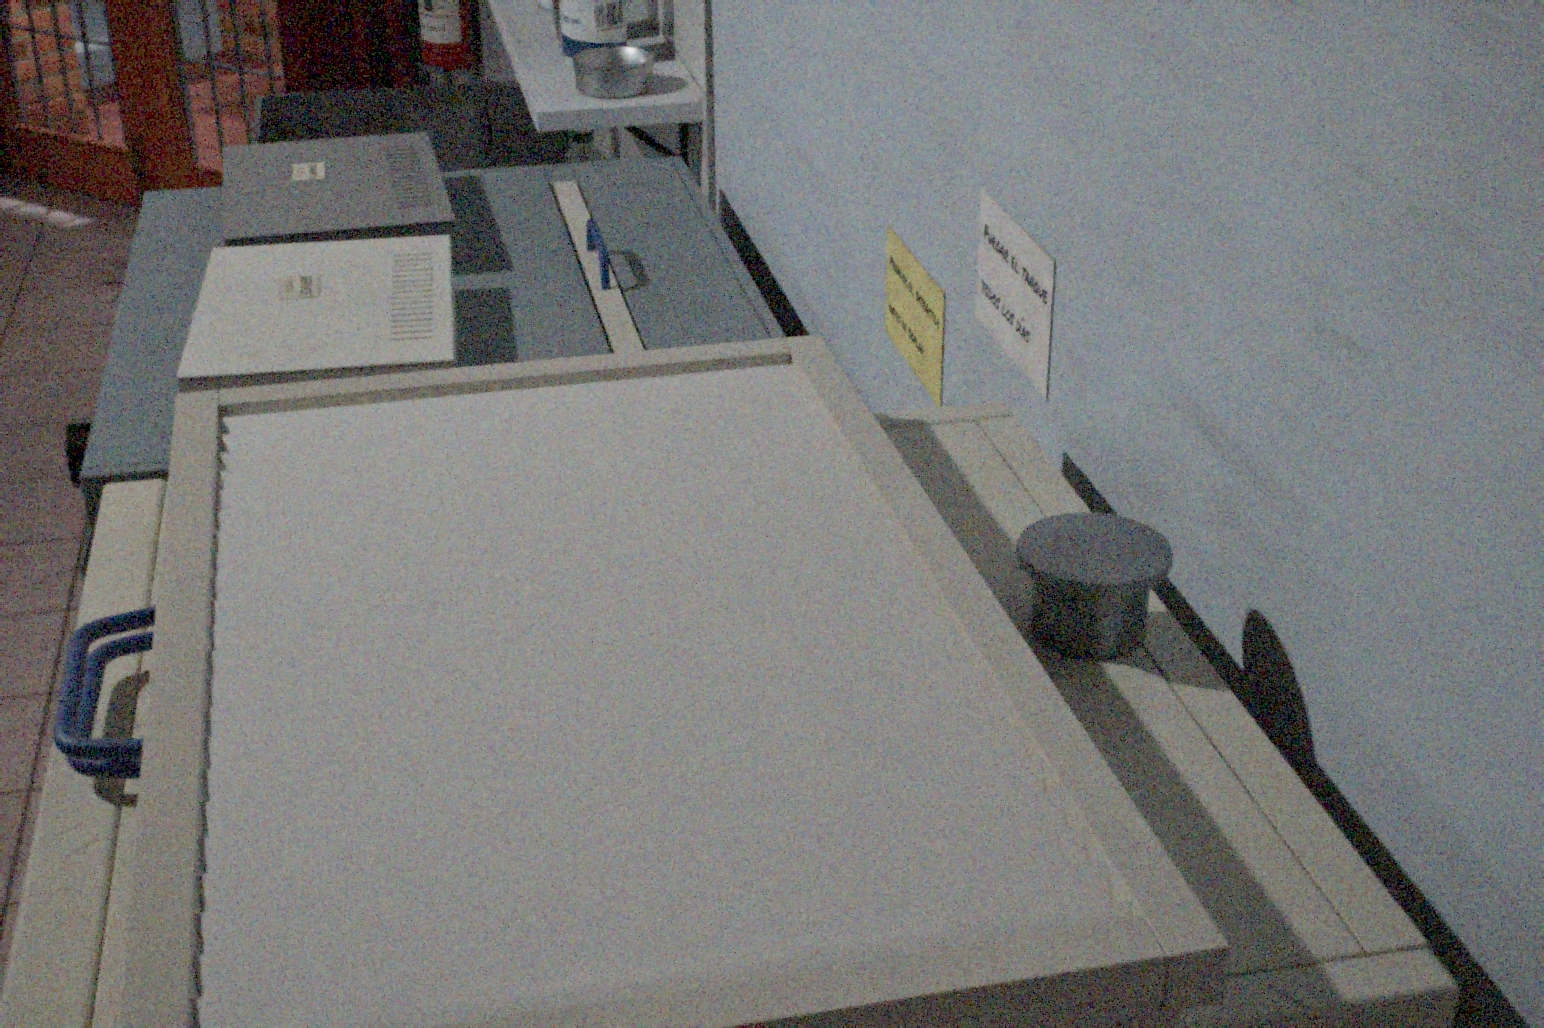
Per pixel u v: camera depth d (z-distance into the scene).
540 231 1.796
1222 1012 0.629
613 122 2.024
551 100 2.039
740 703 0.717
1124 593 0.798
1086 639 0.817
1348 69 0.717
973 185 1.176
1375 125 0.701
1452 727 0.690
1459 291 0.658
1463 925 0.696
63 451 4.357
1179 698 0.796
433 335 1.439
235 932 0.612
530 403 0.969
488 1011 0.574
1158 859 0.628
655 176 1.940
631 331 1.570
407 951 0.604
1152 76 0.894
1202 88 0.842
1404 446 0.704
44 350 4.878
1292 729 0.818
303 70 5.042
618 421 0.942
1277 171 0.781
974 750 0.696
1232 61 0.811
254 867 0.631
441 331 1.446
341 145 1.865
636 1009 0.567
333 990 0.583
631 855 0.637
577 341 1.560
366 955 0.602
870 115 1.399
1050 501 0.950
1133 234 0.936
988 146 1.140
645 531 0.836
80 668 0.750
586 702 0.723
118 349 1.550
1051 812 0.664
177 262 1.728
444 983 0.589
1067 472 1.062
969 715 0.715
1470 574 0.668
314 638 0.774
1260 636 0.840
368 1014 0.584
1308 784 0.808
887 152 1.363
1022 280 1.101
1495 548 0.651
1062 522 0.839
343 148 1.857
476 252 1.746
